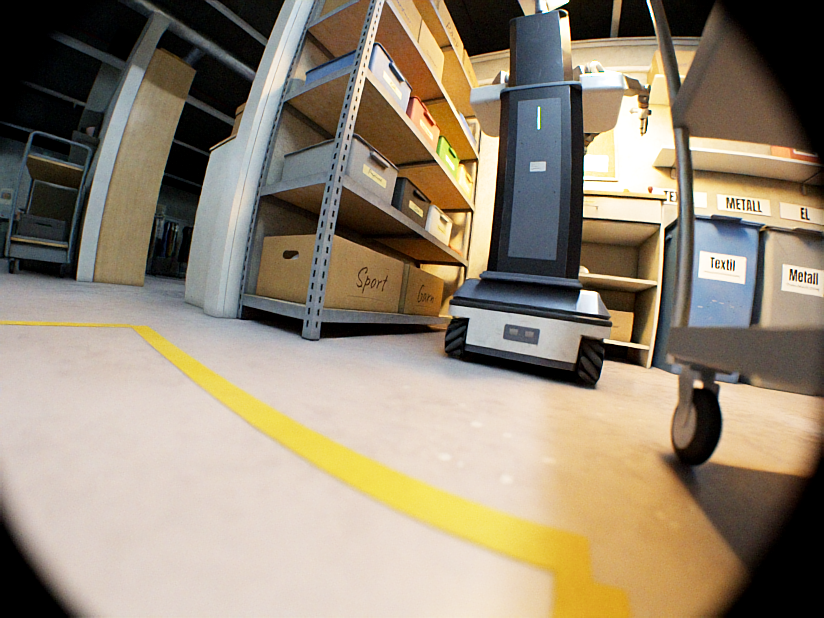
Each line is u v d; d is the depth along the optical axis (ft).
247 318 3.478
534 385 2.095
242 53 10.269
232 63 9.044
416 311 4.903
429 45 4.241
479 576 0.419
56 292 2.636
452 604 0.358
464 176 6.098
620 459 0.905
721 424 0.702
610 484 0.735
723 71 0.606
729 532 0.434
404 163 5.116
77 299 2.490
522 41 2.580
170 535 0.379
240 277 3.413
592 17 6.526
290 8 3.105
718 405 0.738
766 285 2.871
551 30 2.400
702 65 0.647
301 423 0.982
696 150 4.034
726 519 0.484
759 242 3.016
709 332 0.717
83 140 5.935
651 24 5.878
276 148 3.549
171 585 0.289
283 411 1.053
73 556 0.254
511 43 2.721
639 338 4.659
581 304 2.275
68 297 2.484
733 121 0.787
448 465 0.837
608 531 0.524
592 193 4.511
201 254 4.037
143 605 0.240
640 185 5.261
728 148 4.138
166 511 0.429
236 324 2.964
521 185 2.541
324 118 3.864
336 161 2.695
